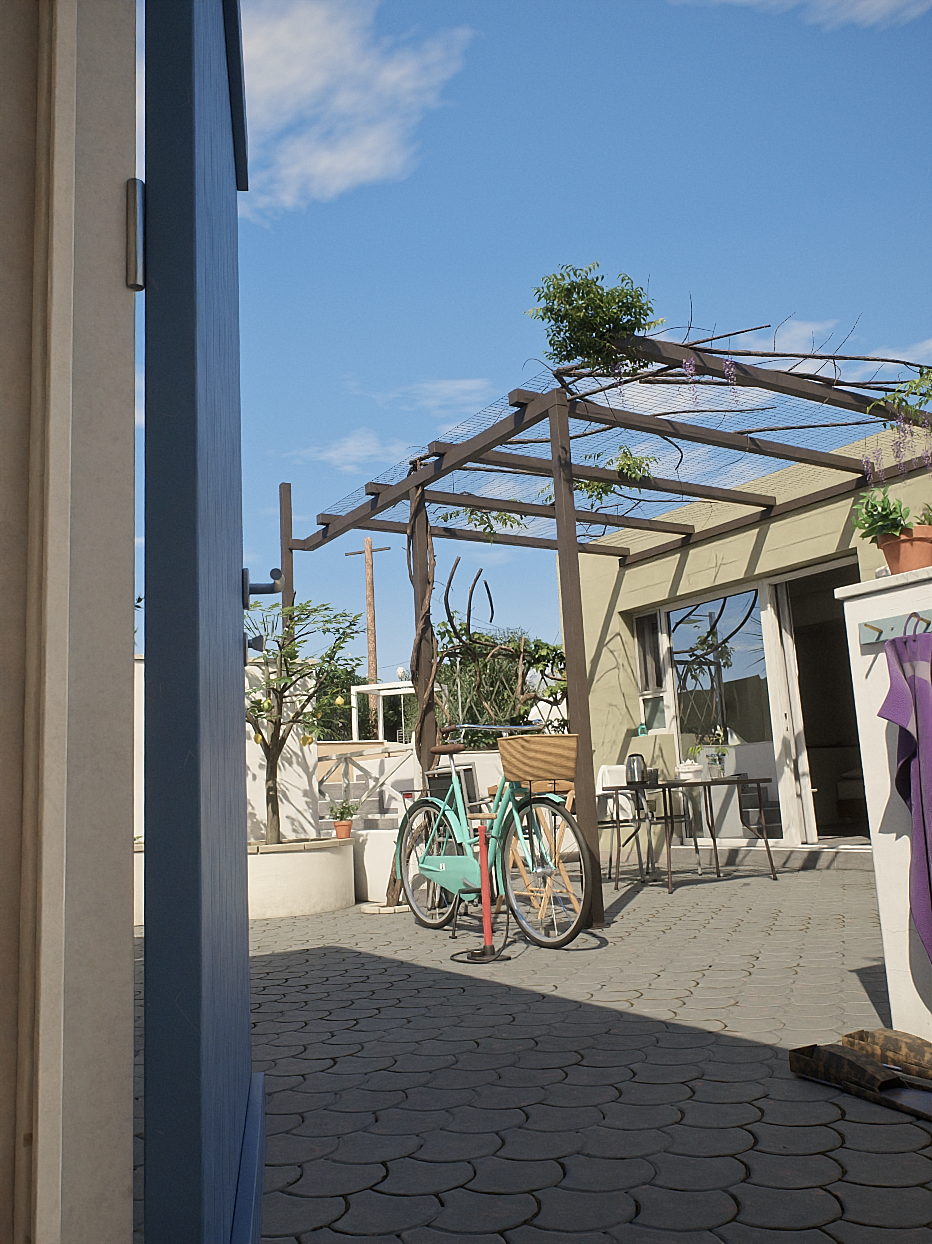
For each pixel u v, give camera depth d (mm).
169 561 755
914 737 2450
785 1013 3062
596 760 10062
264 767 7685
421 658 6724
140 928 6183
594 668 10152
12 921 697
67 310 739
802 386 5843
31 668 703
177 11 834
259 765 7667
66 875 688
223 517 1112
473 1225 1666
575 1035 2917
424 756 6633
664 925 5111
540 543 9199
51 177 755
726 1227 1609
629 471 7311
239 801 1354
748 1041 2749
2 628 725
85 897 692
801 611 11796
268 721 7149
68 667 711
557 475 5534
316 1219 1723
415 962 4363
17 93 797
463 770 6265
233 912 1141
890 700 2480
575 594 5414
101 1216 664
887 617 2675
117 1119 679
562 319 5075
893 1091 2222
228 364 1310
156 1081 693
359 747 11553
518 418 5880
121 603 738
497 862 4912
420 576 6815
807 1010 3079
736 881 7169
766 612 8550
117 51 810
